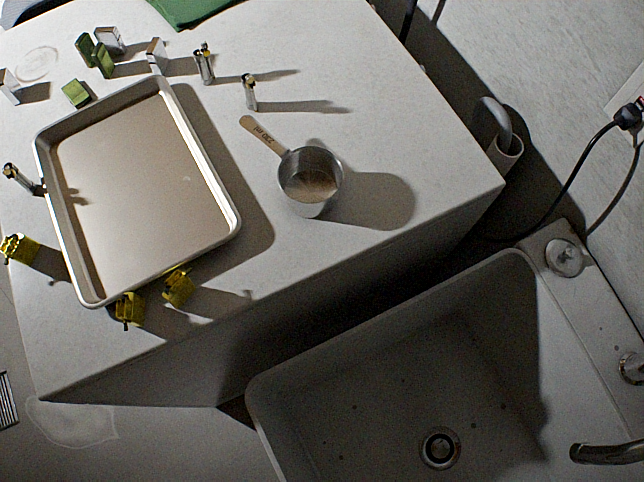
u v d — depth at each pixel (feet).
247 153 1.943
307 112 2.036
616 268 2.086
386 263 2.142
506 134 2.269
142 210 1.820
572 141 2.045
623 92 1.617
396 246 1.936
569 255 2.120
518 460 2.719
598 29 1.607
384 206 1.857
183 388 2.616
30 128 1.987
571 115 1.977
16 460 4.138
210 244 1.687
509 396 2.876
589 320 2.077
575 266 2.164
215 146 1.954
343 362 2.797
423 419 2.828
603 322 2.073
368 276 2.209
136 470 4.196
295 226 1.813
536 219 2.586
